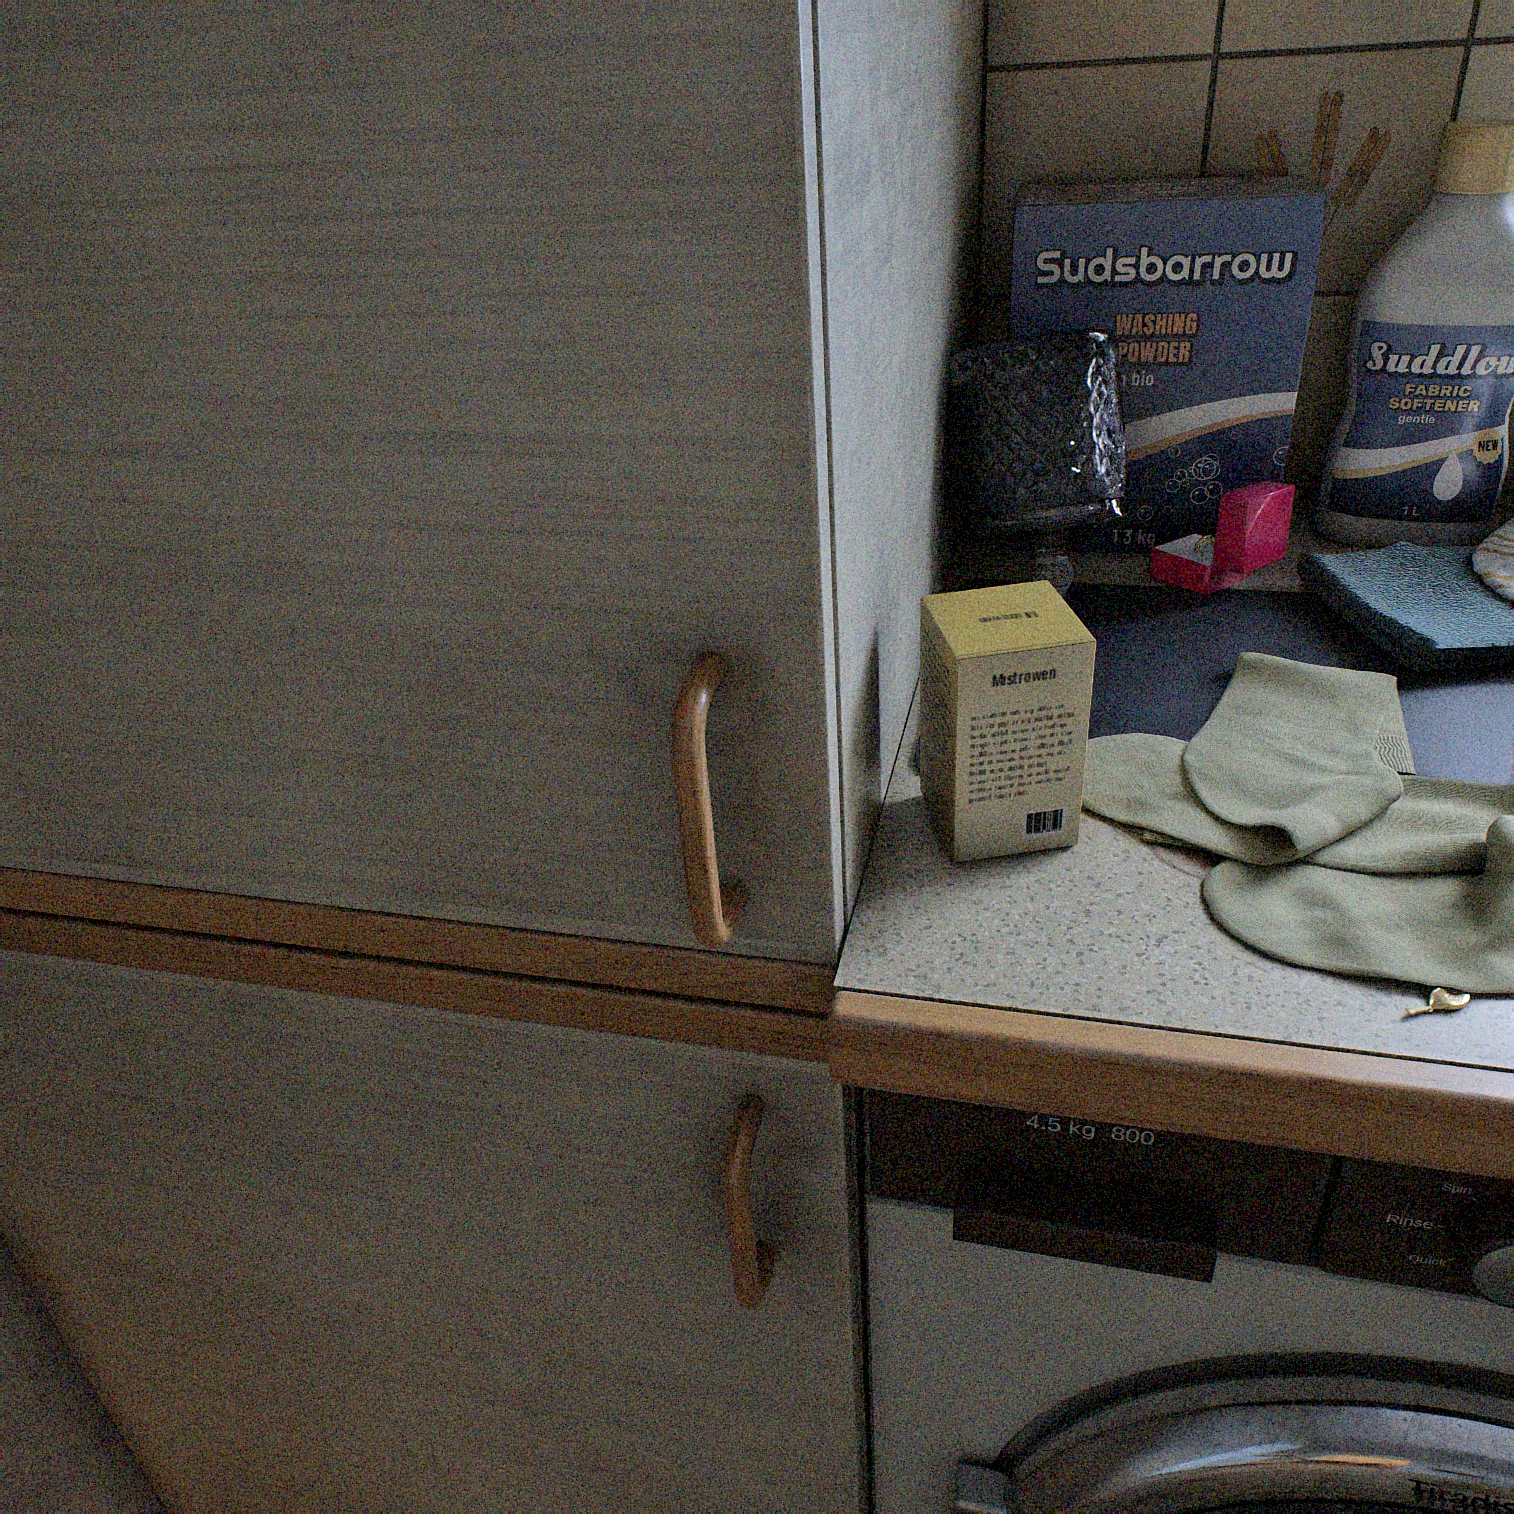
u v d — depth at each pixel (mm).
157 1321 871
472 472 452
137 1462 1024
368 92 390
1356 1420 595
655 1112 618
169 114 409
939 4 616
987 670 523
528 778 523
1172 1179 574
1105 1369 667
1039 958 520
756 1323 693
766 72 359
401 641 501
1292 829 550
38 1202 822
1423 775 614
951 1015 494
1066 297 794
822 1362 698
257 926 614
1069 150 857
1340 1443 593
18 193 438
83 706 565
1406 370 790
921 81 576
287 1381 871
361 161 402
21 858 635
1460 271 756
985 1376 697
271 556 494
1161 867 568
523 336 420
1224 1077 463
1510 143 719
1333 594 771
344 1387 855
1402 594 749
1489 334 763
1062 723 544
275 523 486
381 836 563
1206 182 807
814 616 449
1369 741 633
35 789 604
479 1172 682
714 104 367
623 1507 848
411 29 377
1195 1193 576
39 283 455
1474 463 806
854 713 522
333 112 396
